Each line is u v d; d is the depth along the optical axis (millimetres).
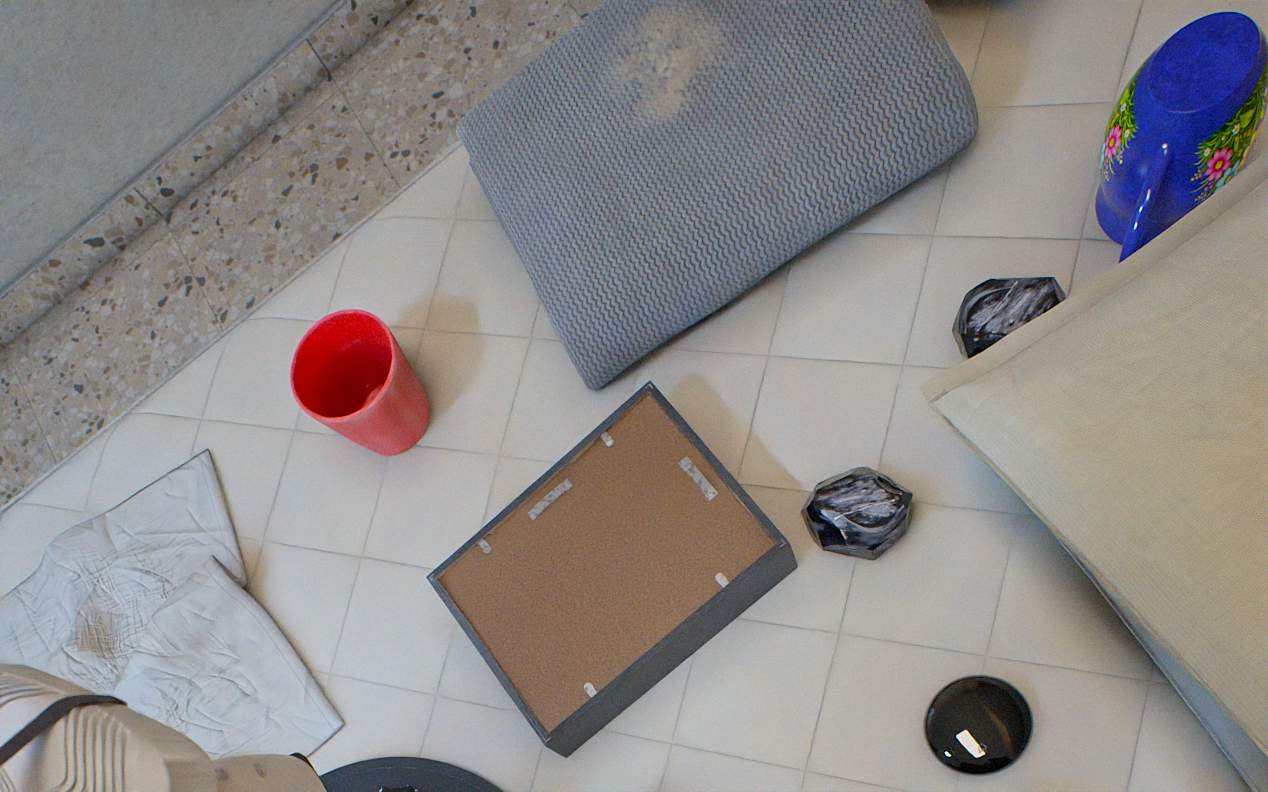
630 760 887
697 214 853
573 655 865
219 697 1018
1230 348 568
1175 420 572
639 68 893
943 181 890
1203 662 587
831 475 876
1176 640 596
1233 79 712
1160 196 767
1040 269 853
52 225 1874
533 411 972
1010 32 894
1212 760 757
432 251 1035
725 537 843
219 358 1093
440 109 1793
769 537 832
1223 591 558
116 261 1958
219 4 1723
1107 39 868
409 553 987
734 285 885
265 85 1839
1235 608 556
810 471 882
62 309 1978
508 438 975
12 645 1106
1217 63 716
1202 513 562
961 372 666
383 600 987
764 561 826
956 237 878
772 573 849
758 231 854
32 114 1727
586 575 874
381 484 1008
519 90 927
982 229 873
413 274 1037
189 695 1022
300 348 942
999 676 810
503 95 933
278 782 370
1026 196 867
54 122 1748
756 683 866
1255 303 568
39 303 1967
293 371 939
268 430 1059
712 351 928
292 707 991
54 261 1915
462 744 937
